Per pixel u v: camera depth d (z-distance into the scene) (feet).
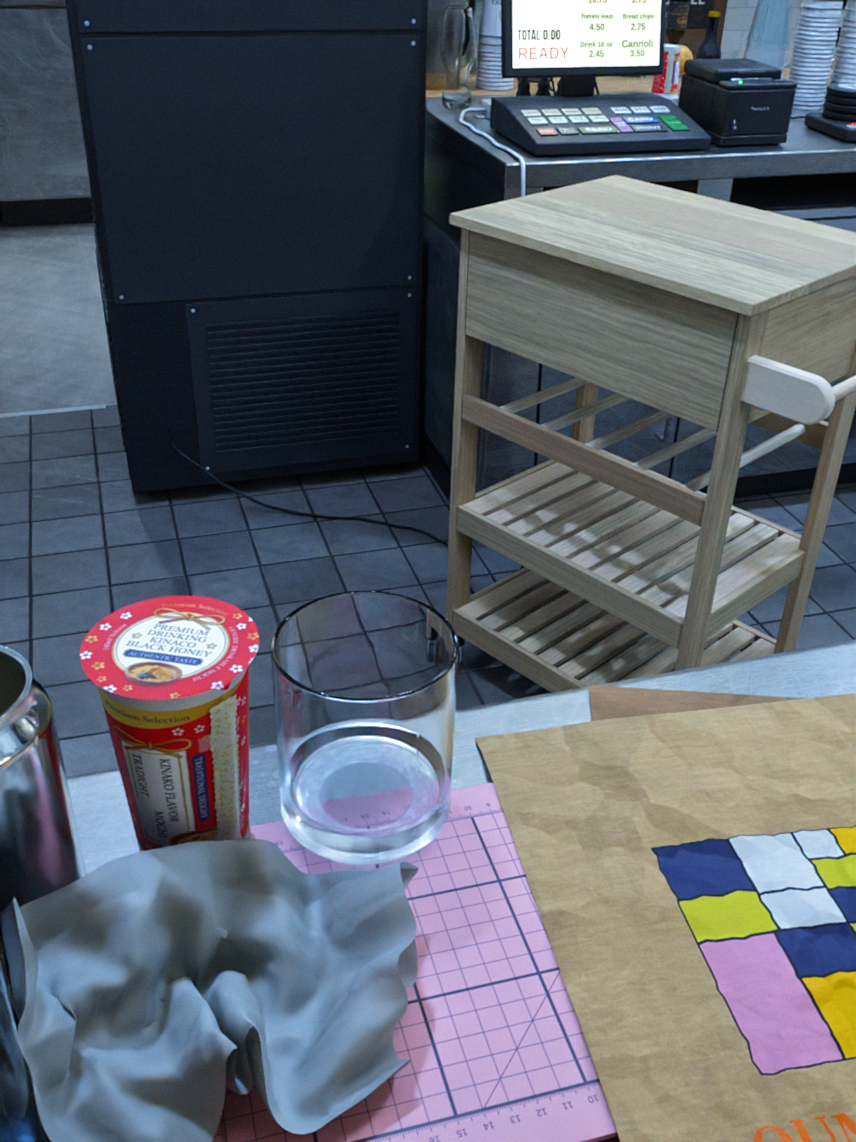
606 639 6.548
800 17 8.121
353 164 7.685
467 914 1.560
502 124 7.165
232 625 1.510
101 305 12.371
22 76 13.681
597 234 5.259
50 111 13.971
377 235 7.996
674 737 1.885
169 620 1.516
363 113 7.527
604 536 6.150
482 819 1.715
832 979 1.475
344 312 8.228
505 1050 1.383
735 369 4.700
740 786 1.788
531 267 5.315
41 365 10.890
